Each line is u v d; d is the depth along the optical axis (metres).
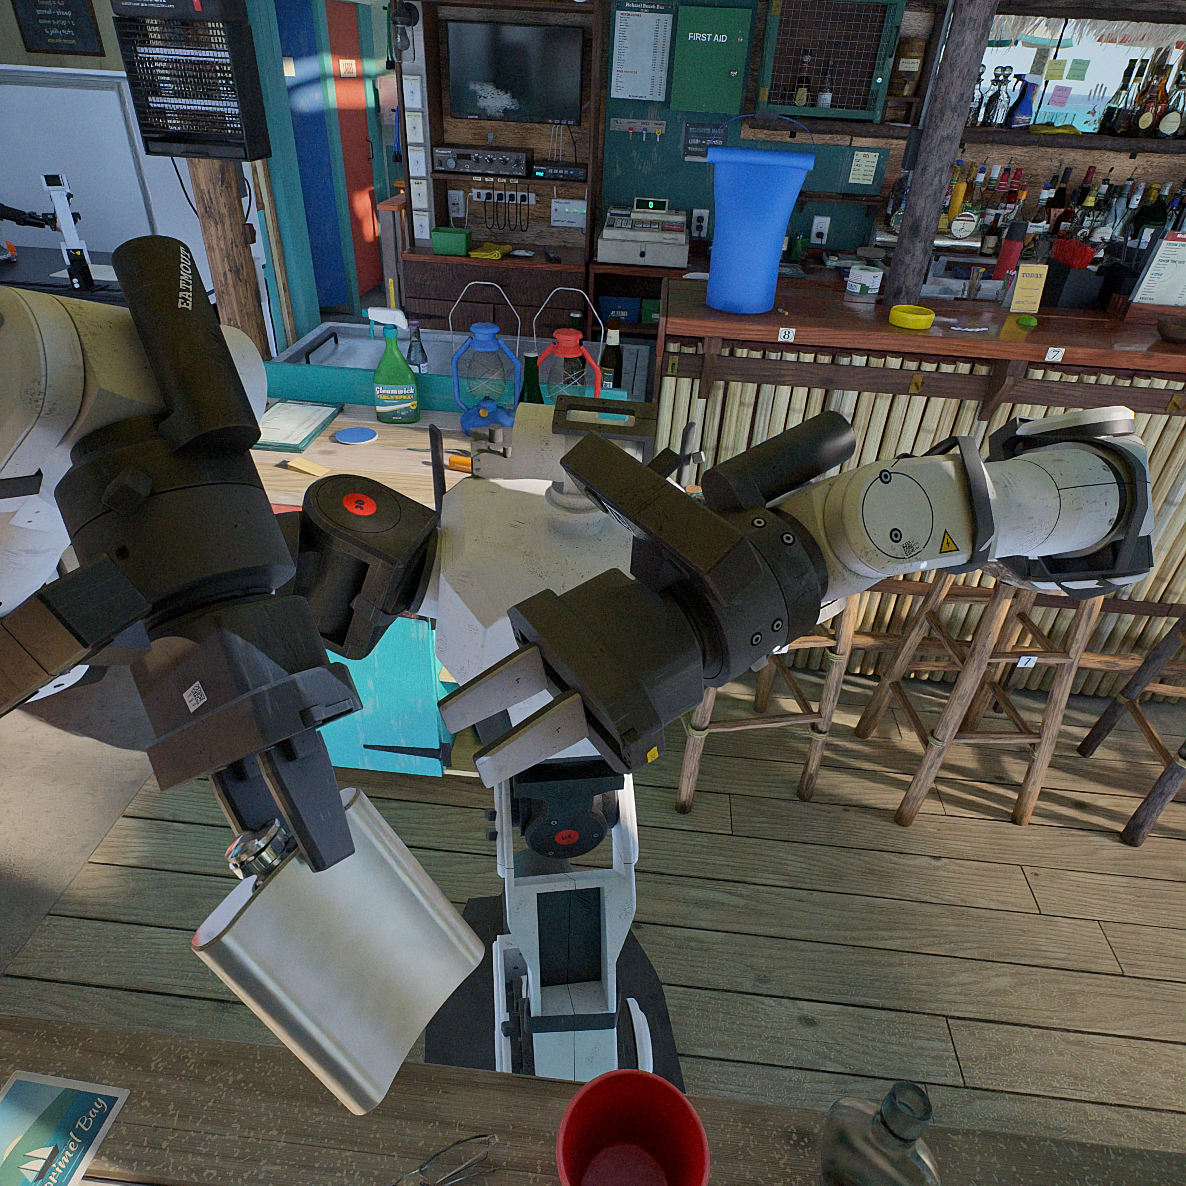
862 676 2.598
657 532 0.356
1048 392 1.992
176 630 0.344
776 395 2.077
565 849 0.975
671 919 1.820
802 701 2.100
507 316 3.796
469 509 0.743
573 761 0.847
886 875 1.950
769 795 2.148
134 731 2.232
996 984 1.727
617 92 3.589
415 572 0.740
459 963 0.403
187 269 0.353
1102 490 0.513
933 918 1.856
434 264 3.692
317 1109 0.647
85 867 1.859
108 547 0.336
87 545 0.341
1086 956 1.794
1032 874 1.973
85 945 1.699
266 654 0.344
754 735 2.340
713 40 3.345
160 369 0.343
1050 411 2.037
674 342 2.026
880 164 3.657
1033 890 1.934
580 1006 0.962
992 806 2.155
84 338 0.340
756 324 1.855
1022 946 1.807
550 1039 0.948
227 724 0.338
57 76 3.620
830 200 3.640
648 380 3.881
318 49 4.924
